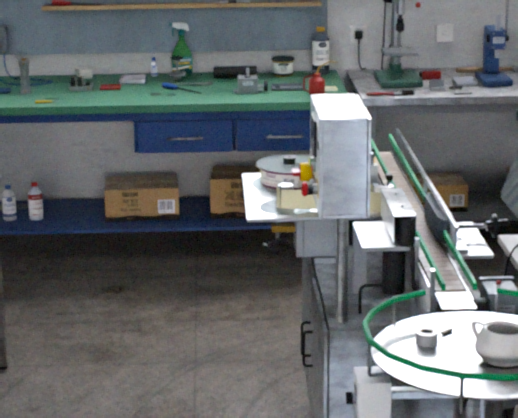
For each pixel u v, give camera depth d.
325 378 3.933
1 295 5.085
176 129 6.062
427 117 6.830
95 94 6.208
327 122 3.533
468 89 6.214
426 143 6.870
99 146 6.819
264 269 6.262
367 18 6.674
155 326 5.586
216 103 5.990
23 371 5.153
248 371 5.126
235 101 6.021
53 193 6.883
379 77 6.368
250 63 6.721
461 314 3.392
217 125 6.063
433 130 6.851
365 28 6.654
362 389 3.124
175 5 6.463
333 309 4.009
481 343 3.069
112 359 5.255
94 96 6.165
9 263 6.391
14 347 5.385
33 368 5.179
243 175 4.660
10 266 6.348
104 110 5.981
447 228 3.917
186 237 6.747
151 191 6.390
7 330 5.563
